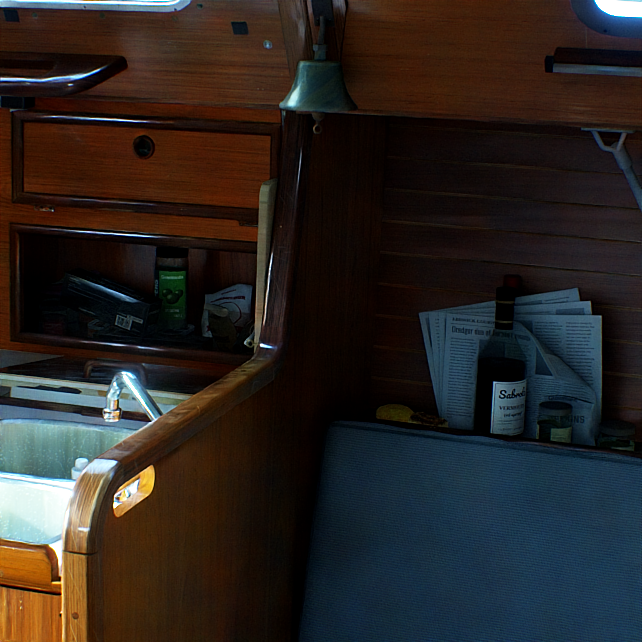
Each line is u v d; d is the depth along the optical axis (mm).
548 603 2621
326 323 2797
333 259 2801
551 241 2981
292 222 2543
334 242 2798
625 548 2587
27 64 2607
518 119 2434
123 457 1967
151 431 2082
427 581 2695
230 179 2862
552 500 2636
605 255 2947
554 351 2879
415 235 3073
